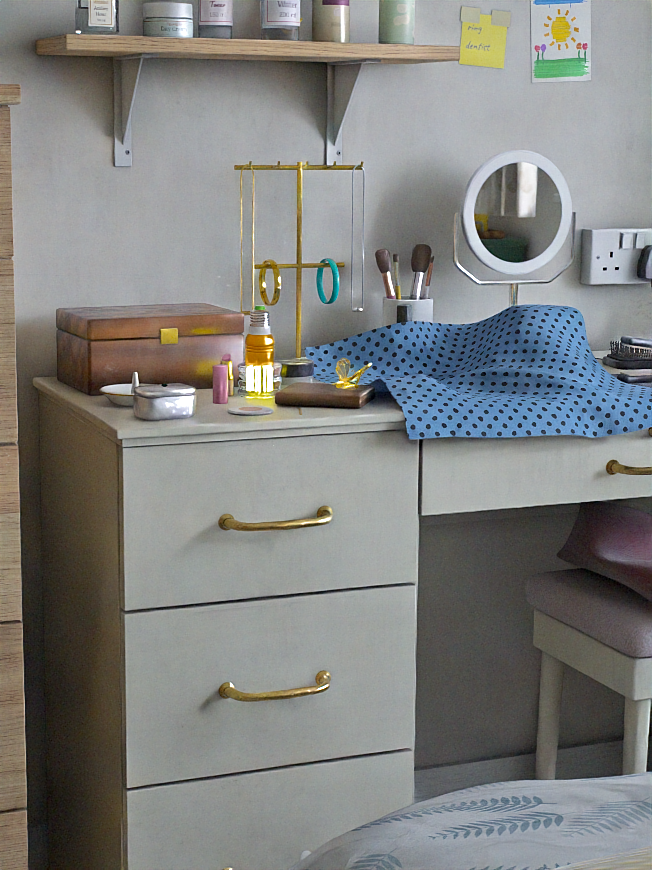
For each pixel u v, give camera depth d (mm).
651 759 2876
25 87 2297
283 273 2486
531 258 2523
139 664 2027
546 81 2597
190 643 2048
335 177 2492
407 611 2155
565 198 2528
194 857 2099
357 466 2093
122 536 1995
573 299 2682
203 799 2090
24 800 1989
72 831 2325
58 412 2253
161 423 1998
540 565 2743
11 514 1925
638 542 2421
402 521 2131
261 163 2445
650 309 2741
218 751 2087
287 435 2044
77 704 2252
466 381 2269
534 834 1102
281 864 2147
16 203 2319
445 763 2734
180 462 2003
